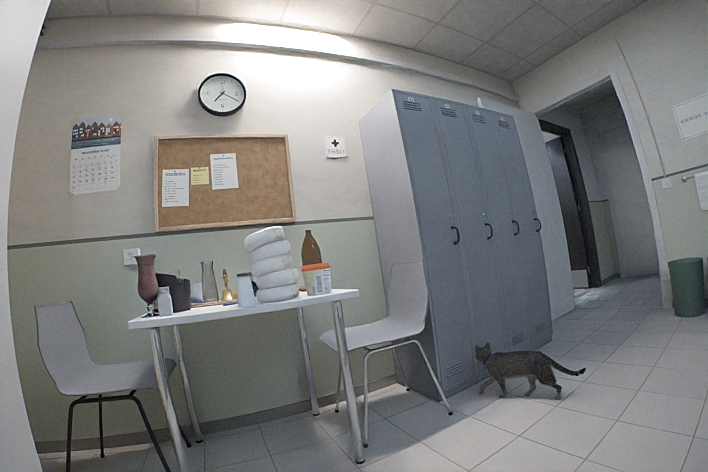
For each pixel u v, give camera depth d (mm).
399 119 1690
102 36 1410
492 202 1912
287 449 1237
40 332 816
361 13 1993
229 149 1700
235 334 1574
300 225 1827
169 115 1588
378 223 1985
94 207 1353
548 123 3327
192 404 1330
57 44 1281
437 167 1749
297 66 1988
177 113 1610
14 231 1136
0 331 474
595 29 2097
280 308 1009
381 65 2306
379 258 2008
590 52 2221
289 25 2016
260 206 1729
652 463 606
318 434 1363
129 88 1499
